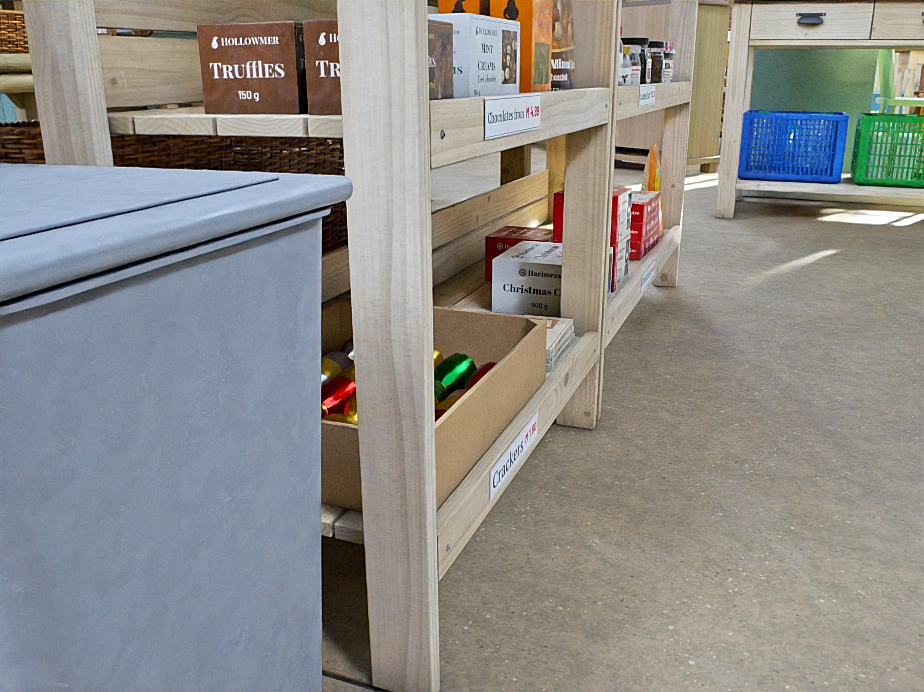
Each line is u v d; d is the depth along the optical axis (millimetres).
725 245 2732
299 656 589
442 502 785
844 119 3086
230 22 922
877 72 7295
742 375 1563
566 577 942
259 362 482
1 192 456
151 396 398
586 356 1211
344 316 1167
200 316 424
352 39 579
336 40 642
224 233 419
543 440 1294
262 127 655
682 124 2067
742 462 1215
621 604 892
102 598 387
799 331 1826
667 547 999
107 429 374
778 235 2899
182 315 411
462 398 812
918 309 1992
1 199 429
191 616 458
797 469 1191
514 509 1090
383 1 562
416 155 588
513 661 806
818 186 3121
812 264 2462
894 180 3085
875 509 1078
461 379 1011
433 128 605
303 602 582
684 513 1076
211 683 487
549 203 2264
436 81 678
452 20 731
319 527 590
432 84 671
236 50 678
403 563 710
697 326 1865
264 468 506
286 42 662
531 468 1203
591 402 1315
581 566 962
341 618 872
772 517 1063
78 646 378
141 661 422
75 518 363
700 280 2275
